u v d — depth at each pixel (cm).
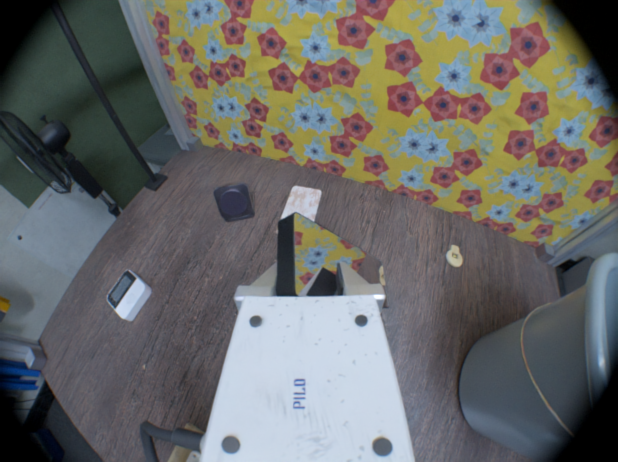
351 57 29.9
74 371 27.5
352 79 33.3
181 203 51.4
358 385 6.5
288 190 52.1
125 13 27.0
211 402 27.9
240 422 5.4
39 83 45.4
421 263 40.5
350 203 49.3
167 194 53.6
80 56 22.7
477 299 35.3
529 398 12.4
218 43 34.6
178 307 36.9
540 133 23.0
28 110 45.9
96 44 60.2
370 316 9.1
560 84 15.8
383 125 38.3
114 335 33.0
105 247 44.8
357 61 30.1
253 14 27.9
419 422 24.8
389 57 27.4
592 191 22.1
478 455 19.4
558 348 11.6
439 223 45.6
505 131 26.8
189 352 32.4
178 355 32.0
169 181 56.5
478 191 39.0
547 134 22.2
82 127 74.7
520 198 34.1
